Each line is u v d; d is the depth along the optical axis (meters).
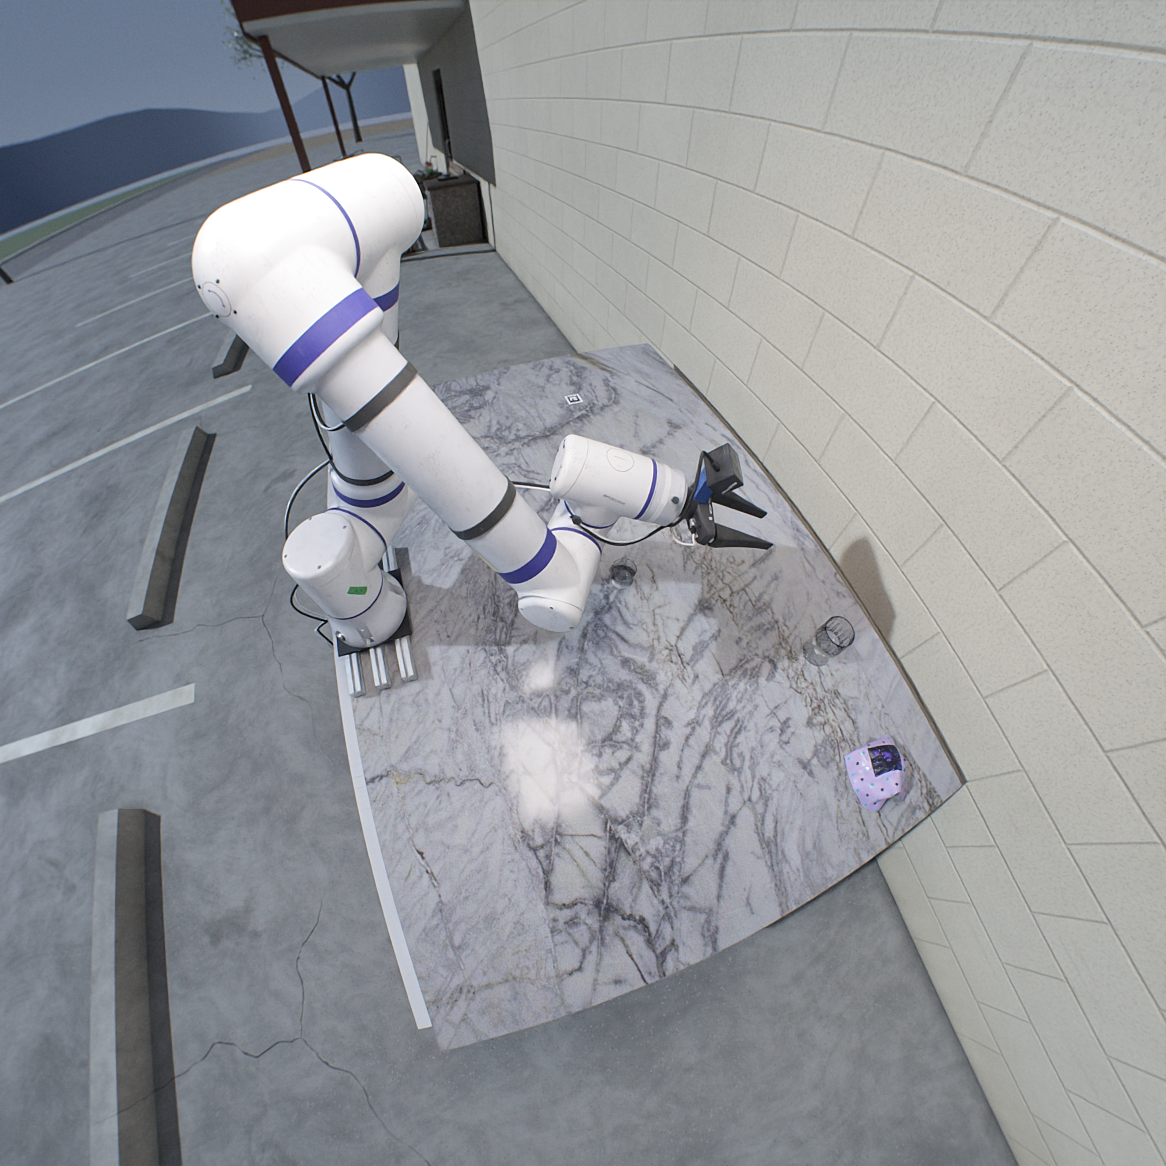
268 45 2.152
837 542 1.213
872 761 0.804
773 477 1.421
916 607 0.971
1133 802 0.487
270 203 0.261
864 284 0.791
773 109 0.752
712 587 1.075
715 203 1.110
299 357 0.331
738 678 0.953
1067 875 0.611
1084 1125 0.528
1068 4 0.266
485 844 0.770
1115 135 0.297
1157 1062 0.415
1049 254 0.432
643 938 0.677
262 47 2.146
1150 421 0.388
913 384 0.785
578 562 0.665
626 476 0.614
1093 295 0.401
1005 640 0.728
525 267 3.376
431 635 1.001
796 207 0.855
